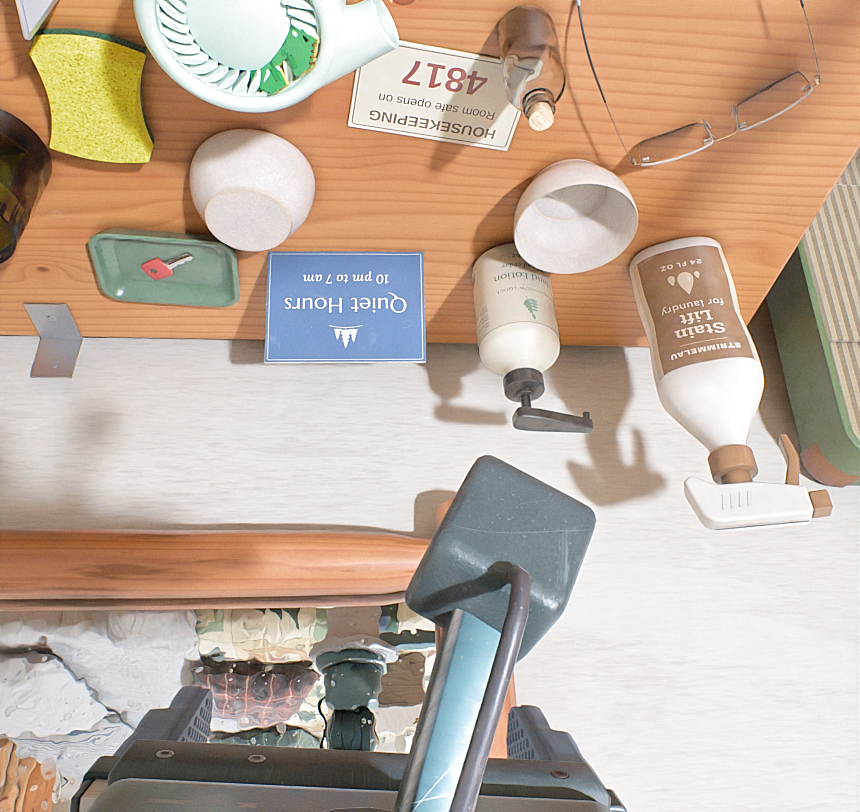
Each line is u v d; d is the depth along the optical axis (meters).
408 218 0.689
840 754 0.649
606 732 0.646
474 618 0.133
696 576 0.729
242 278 0.744
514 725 0.268
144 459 0.756
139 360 0.820
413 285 0.713
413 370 0.838
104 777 0.190
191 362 0.823
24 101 0.581
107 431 0.770
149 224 0.684
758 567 0.738
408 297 0.710
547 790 0.179
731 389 0.627
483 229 0.702
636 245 0.725
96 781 0.188
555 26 0.547
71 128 0.570
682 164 0.650
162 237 0.675
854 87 0.595
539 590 0.124
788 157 0.648
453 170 0.647
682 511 0.766
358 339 0.698
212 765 0.178
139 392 0.798
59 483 0.736
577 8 0.537
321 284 0.709
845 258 0.886
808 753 0.648
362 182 0.654
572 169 0.611
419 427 0.799
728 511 0.586
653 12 0.541
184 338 0.816
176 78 0.439
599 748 0.638
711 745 0.646
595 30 0.551
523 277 0.689
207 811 0.155
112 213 0.673
